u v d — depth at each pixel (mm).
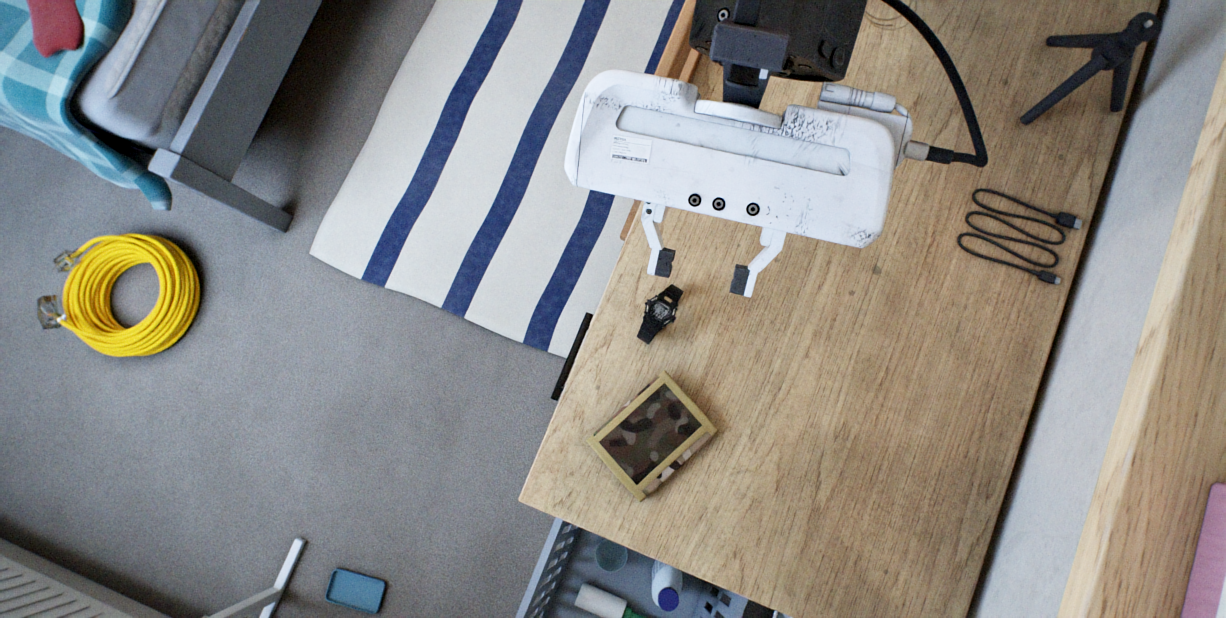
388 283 1594
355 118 1670
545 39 1680
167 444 1562
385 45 1697
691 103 383
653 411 783
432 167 1638
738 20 308
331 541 1516
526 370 1560
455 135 1649
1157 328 354
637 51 1666
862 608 763
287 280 1612
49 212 1659
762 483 787
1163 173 745
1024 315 807
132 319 1610
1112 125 839
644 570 1480
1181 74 784
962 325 807
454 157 1641
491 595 1486
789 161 385
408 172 1637
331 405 1563
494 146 1642
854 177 378
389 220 1620
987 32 863
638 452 775
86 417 1578
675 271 829
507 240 1604
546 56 1673
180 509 1538
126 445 1565
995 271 816
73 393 1588
